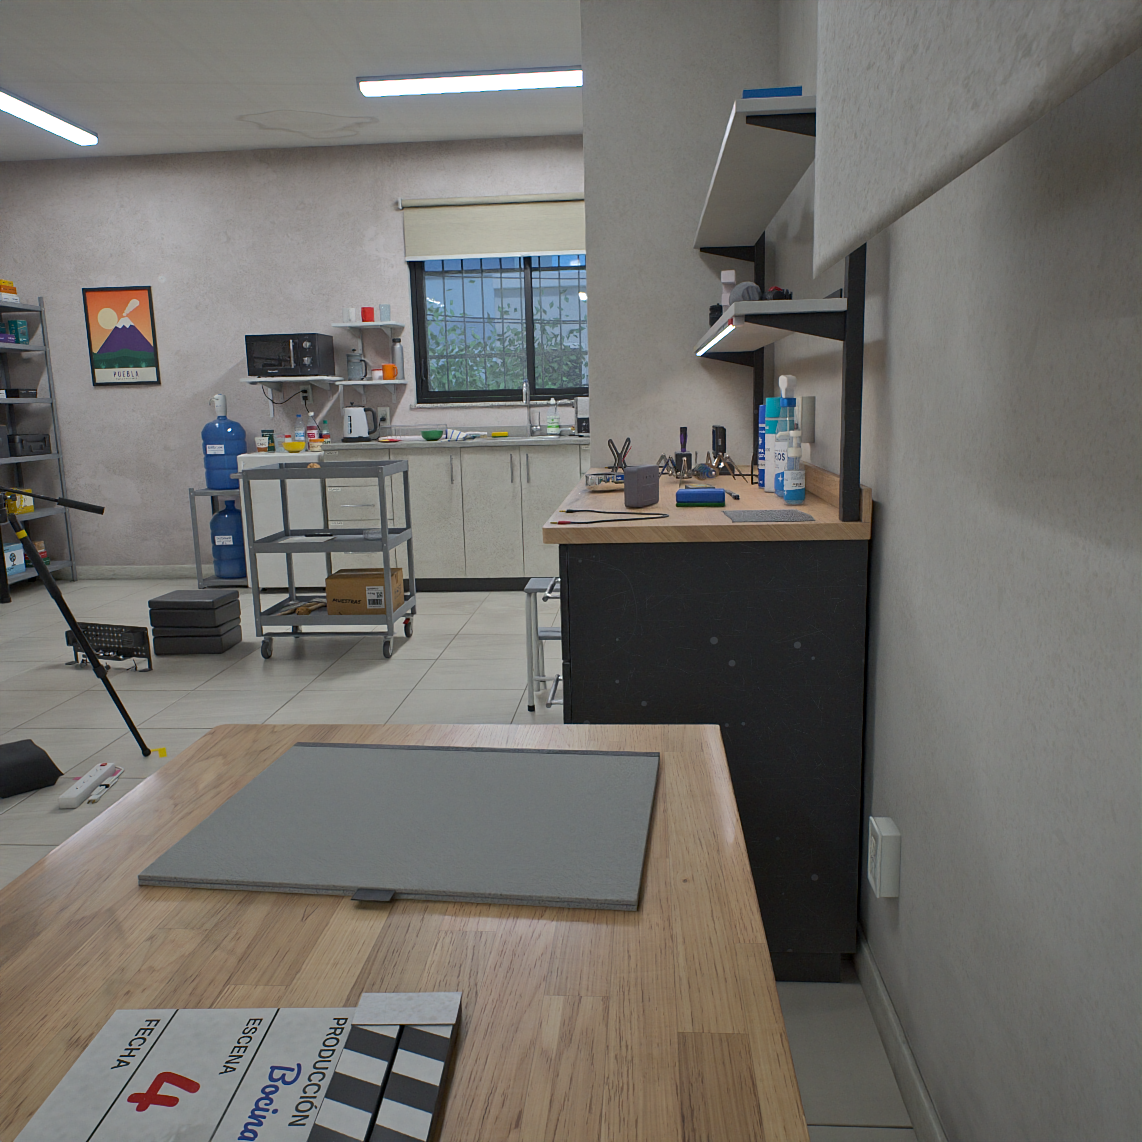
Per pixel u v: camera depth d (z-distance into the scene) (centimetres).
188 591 460.3
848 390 163.8
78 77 456.5
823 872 179.6
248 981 63.2
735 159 187.5
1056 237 95.1
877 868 158.2
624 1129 49.6
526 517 560.6
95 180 602.3
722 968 63.3
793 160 189.6
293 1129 49.6
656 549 170.8
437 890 72.6
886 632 165.3
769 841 179.2
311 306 606.6
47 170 603.4
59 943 68.3
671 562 171.0
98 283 614.0
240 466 570.6
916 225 144.1
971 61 60.7
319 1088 52.6
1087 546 89.2
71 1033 58.4
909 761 151.5
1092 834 88.8
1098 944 87.9
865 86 89.7
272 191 595.5
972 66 60.5
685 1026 57.6
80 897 74.7
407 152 585.3
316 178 592.1
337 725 113.3
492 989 61.7
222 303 610.4
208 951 66.8
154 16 388.0
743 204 232.0
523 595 559.9
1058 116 94.3
